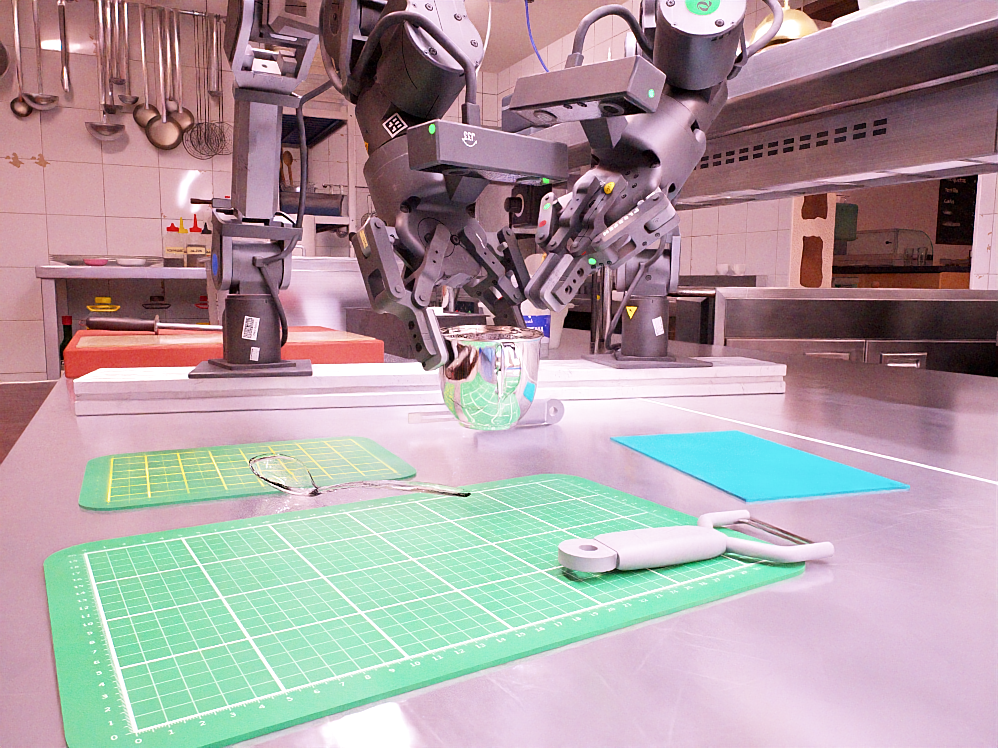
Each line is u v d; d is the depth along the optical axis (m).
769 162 1.088
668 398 1.038
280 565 0.414
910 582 0.404
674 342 2.006
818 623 0.354
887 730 0.270
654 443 0.737
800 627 0.350
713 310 2.452
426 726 0.270
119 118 3.089
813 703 0.287
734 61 0.590
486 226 4.868
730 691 0.295
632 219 0.531
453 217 0.574
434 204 0.559
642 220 0.531
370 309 1.903
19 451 0.691
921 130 0.879
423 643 0.326
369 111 0.568
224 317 0.980
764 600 0.380
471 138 0.491
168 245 3.216
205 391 0.906
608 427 0.827
